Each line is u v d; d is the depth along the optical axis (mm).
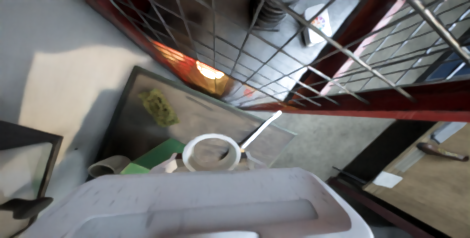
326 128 1518
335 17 291
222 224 70
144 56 333
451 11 1215
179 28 263
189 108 361
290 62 314
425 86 135
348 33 314
